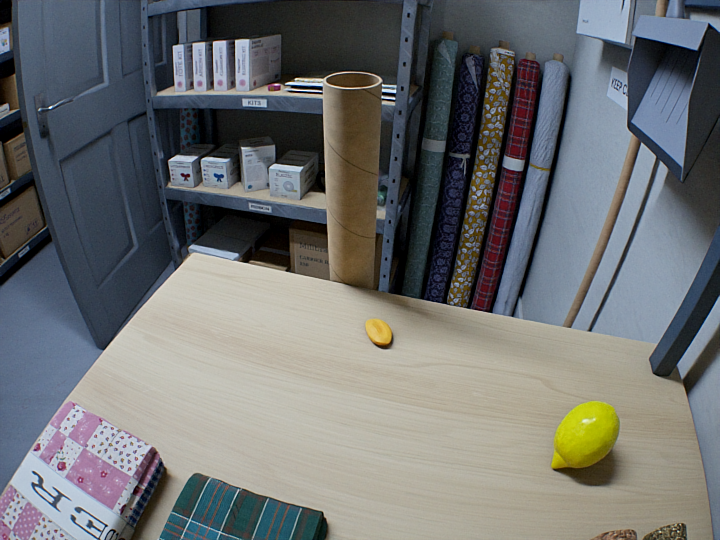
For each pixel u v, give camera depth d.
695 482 0.298
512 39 1.334
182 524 0.259
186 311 0.485
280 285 0.539
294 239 1.601
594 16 0.748
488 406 0.401
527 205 1.545
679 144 0.401
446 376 0.433
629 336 0.663
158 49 1.493
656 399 0.399
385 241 1.455
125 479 0.263
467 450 0.359
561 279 1.211
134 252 1.664
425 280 2.025
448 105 1.460
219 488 0.293
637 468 0.327
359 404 0.398
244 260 1.836
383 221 1.416
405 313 0.511
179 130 1.862
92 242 1.359
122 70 1.299
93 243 1.366
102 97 1.228
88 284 1.356
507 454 0.354
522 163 1.490
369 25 1.436
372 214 0.489
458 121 1.475
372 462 0.346
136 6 1.230
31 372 1.309
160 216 1.859
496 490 0.323
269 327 0.476
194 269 0.554
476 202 1.592
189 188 1.560
